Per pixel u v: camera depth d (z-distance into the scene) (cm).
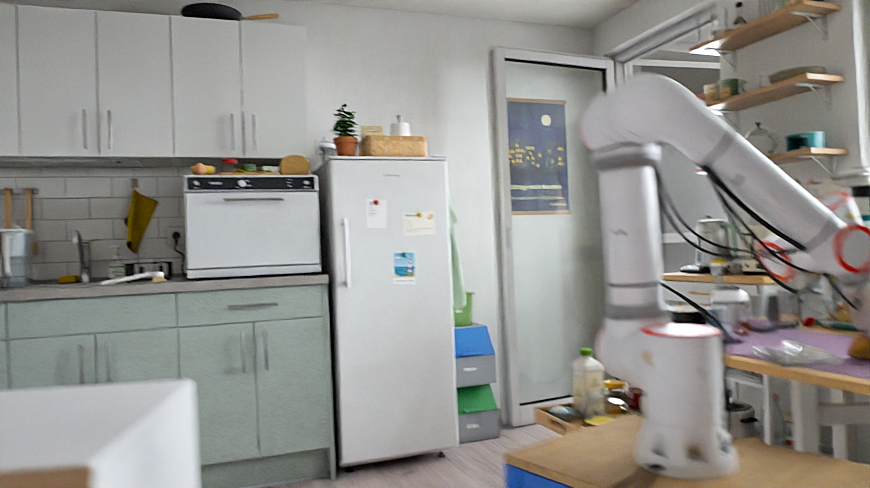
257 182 264.3
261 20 323.0
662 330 98.8
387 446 279.1
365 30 342.0
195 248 255.6
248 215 263.1
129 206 295.0
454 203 357.5
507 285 340.1
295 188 269.7
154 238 302.4
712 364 93.7
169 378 250.9
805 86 242.4
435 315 288.4
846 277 114.9
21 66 256.8
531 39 377.3
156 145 274.1
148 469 73.9
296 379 268.2
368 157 279.8
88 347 241.2
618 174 109.0
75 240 263.6
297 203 270.2
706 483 89.5
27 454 61.6
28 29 258.0
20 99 256.4
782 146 264.1
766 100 265.2
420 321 285.9
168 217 304.9
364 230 277.9
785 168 263.2
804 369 115.1
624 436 113.2
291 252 268.9
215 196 258.8
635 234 108.2
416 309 285.4
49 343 236.6
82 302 240.9
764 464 95.8
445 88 357.3
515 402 340.2
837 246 98.5
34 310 235.2
